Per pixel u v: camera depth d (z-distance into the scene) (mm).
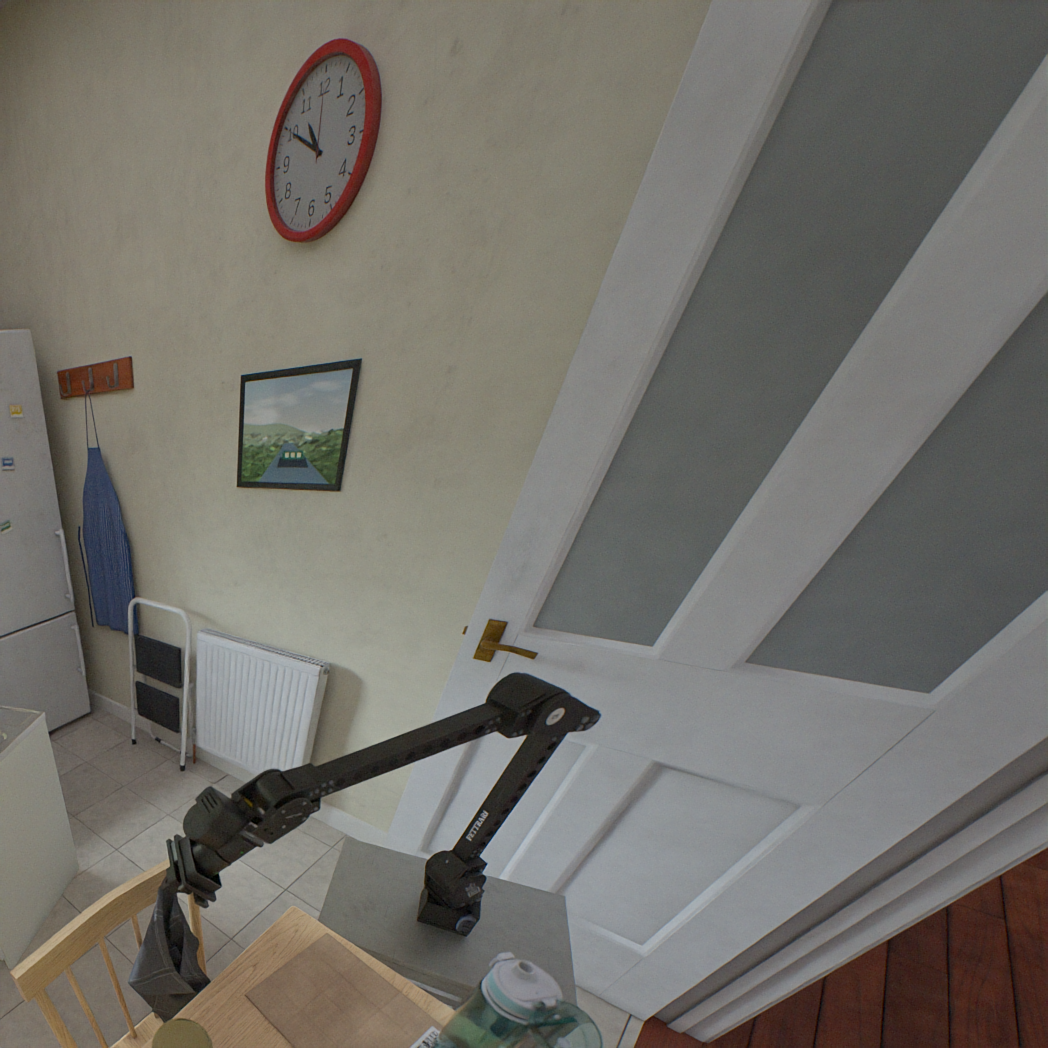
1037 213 586
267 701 1971
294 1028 767
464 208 1023
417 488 1322
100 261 1688
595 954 1416
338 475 1441
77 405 2085
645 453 901
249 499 1703
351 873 1165
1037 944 1479
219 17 1162
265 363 1454
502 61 903
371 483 1398
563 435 954
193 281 1493
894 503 750
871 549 784
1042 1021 1323
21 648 2541
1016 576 711
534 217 962
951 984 1415
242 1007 805
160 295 1590
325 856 2018
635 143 845
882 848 923
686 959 1253
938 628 776
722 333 784
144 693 2501
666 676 1019
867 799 906
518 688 670
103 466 2084
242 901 1882
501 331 1068
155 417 1826
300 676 1795
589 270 944
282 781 655
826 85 640
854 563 801
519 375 1080
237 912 1845
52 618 2601
